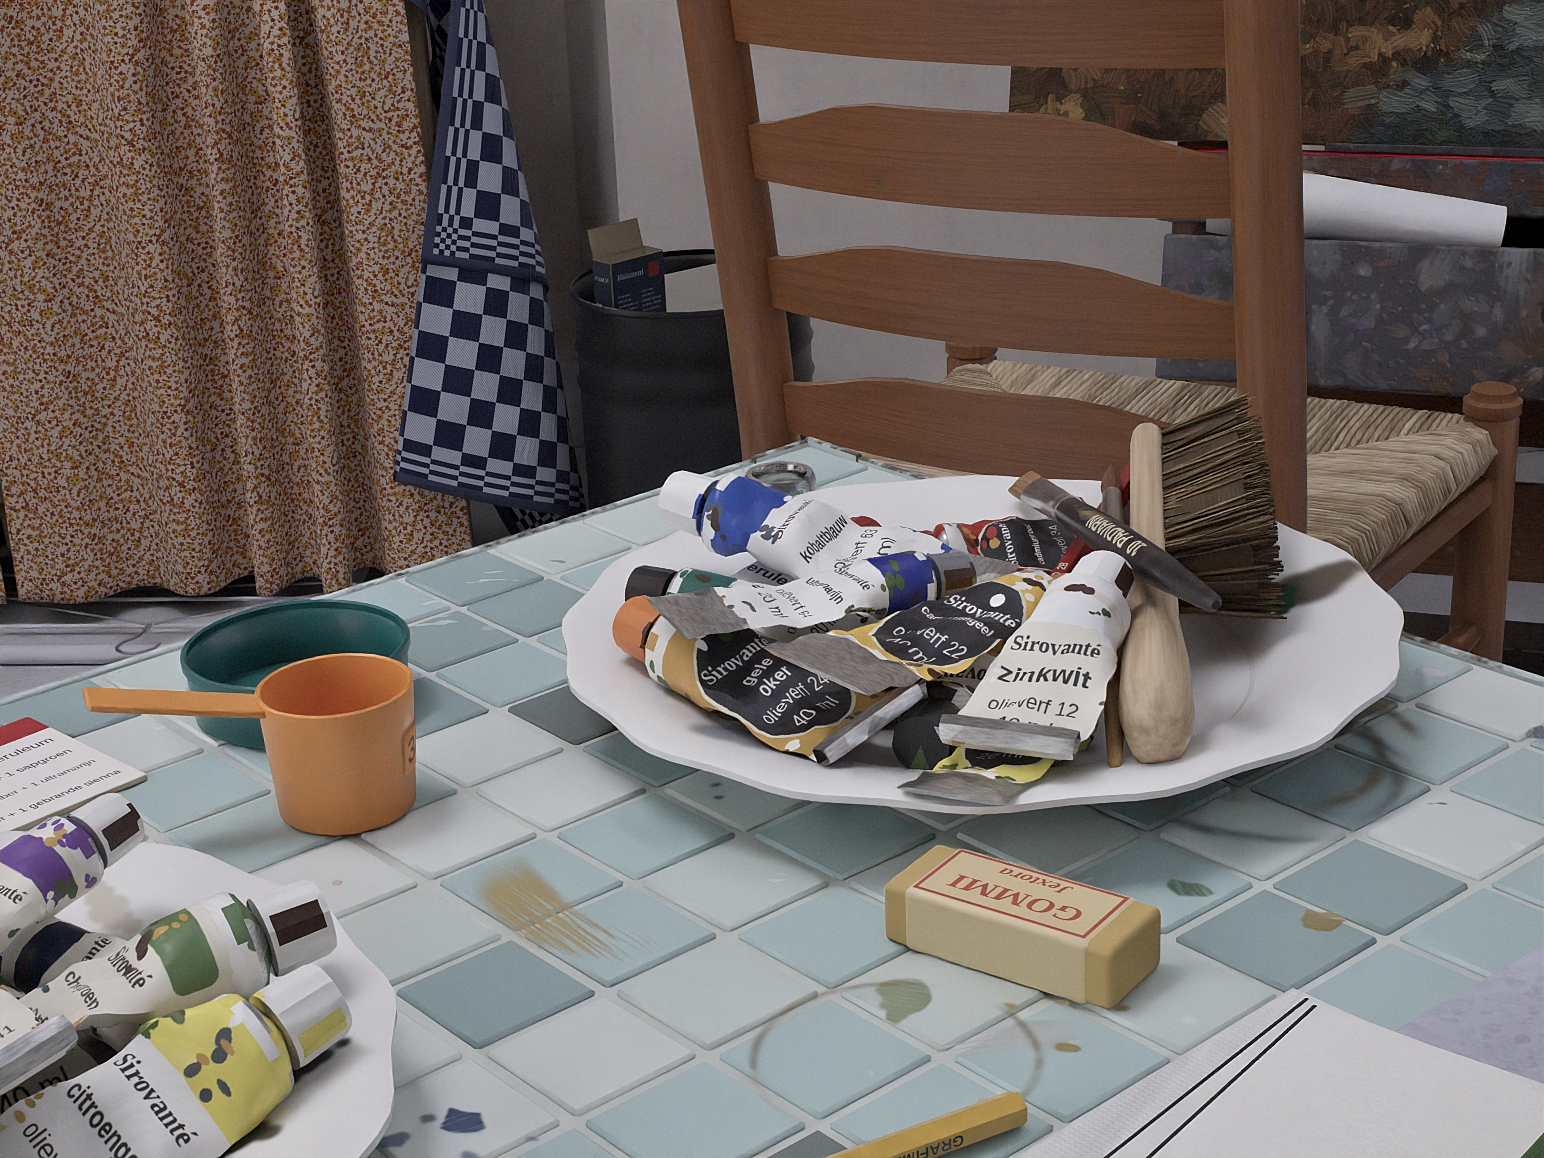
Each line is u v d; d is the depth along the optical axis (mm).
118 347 2572
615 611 739
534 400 2599
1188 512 729
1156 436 790
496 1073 554
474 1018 573
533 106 2991
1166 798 661
